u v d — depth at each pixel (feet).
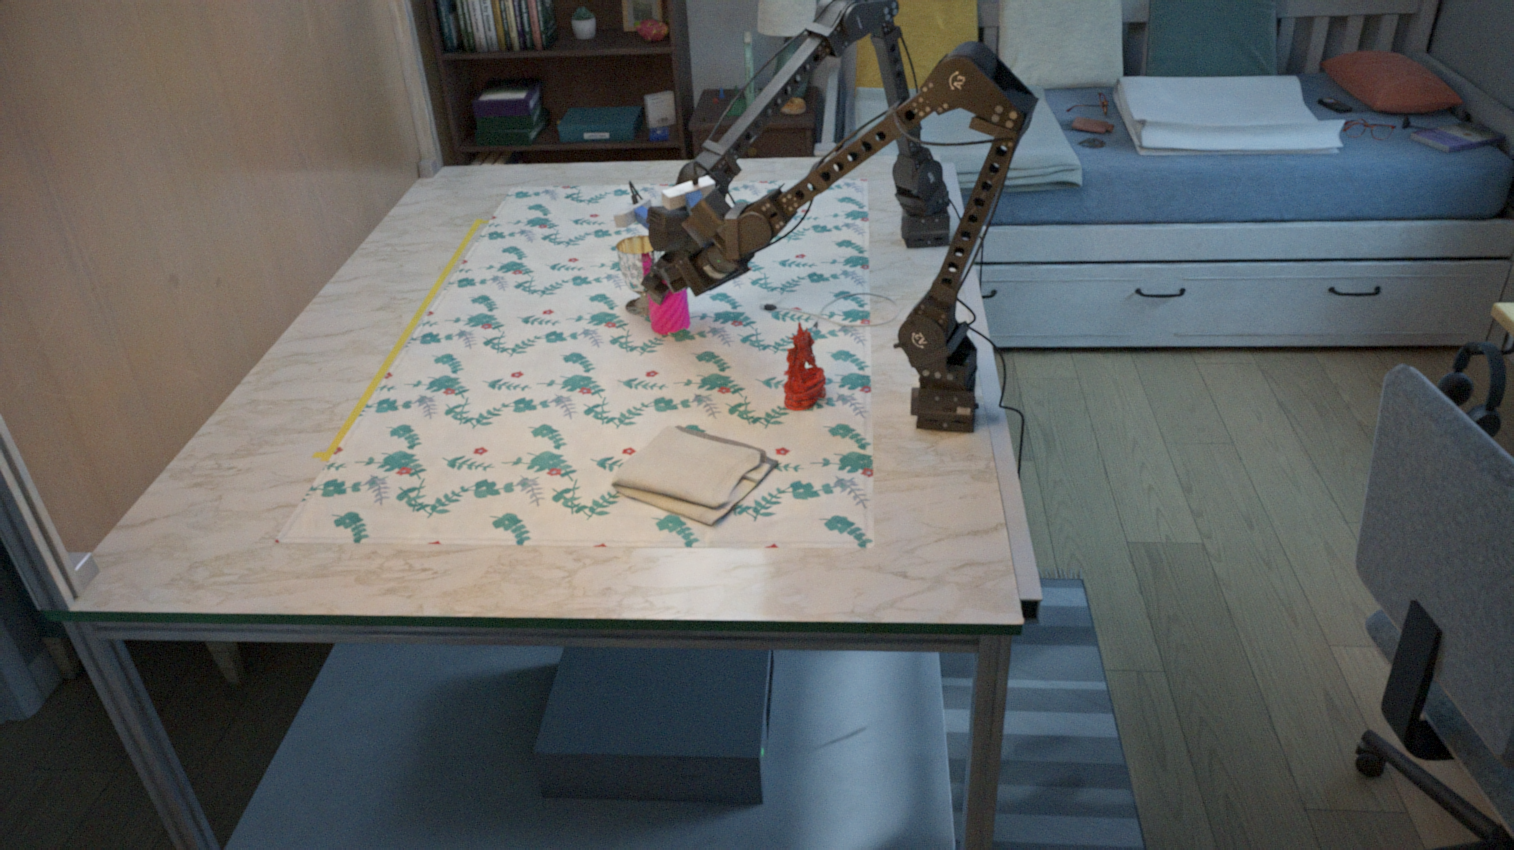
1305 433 10.333
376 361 6.859
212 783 7.609
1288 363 11.365
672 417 6.146
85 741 7.986
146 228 5.840
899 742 6.609
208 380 6.396
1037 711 7.724
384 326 7.242
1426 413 5.030
